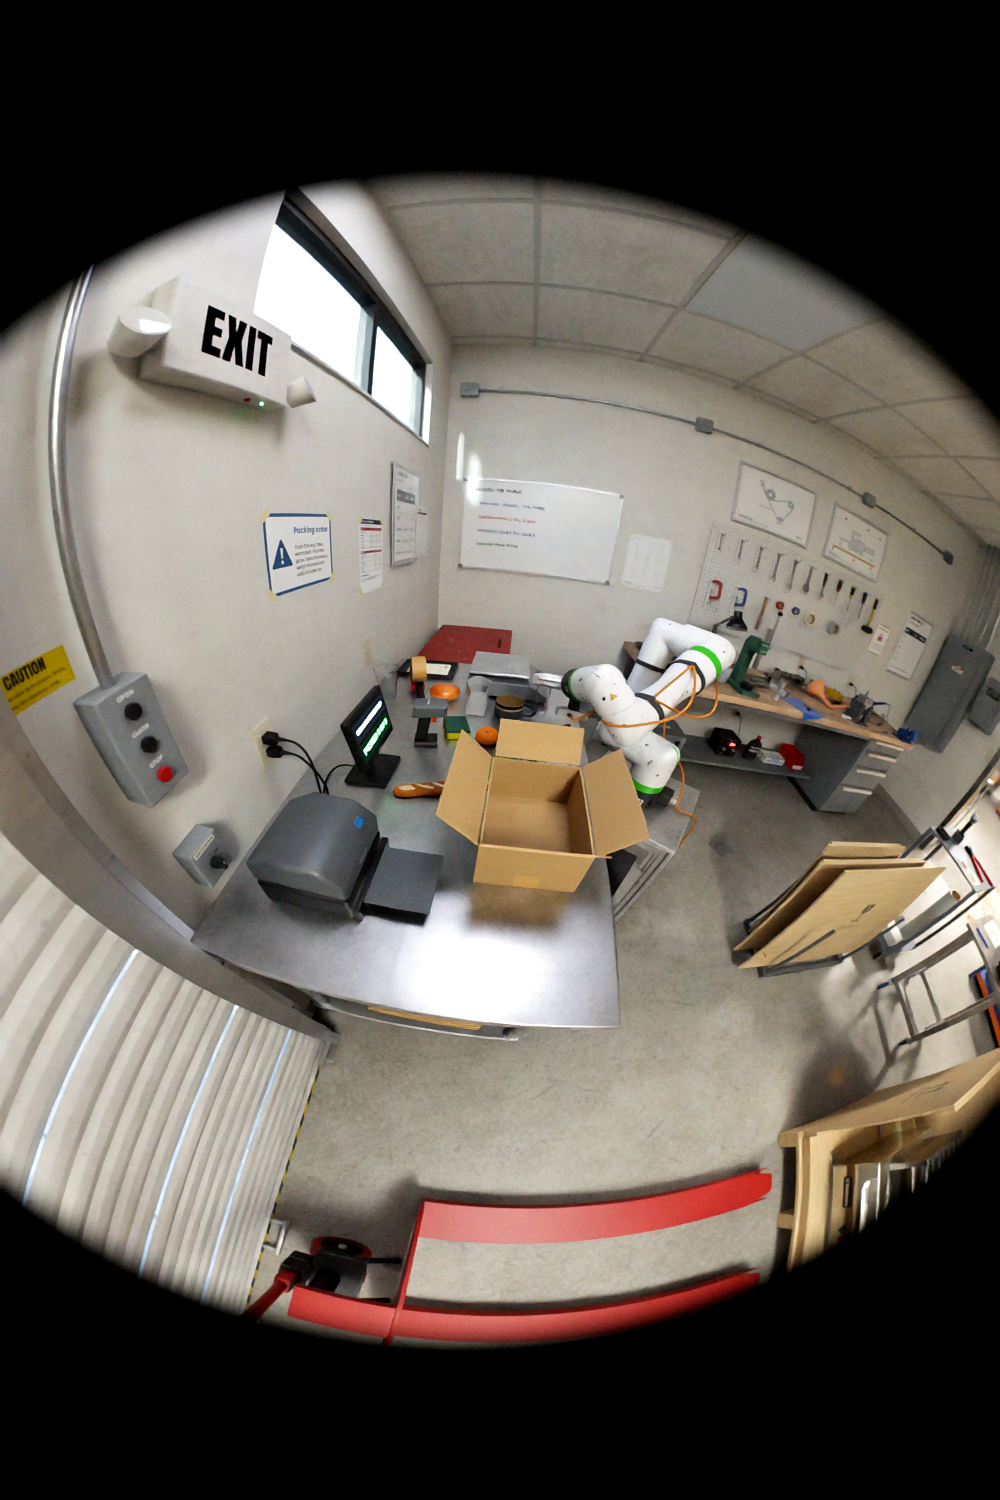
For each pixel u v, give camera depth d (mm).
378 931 589
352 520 894
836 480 1085
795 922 960
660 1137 646
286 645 762
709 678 853
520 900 659
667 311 477
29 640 216
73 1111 133
